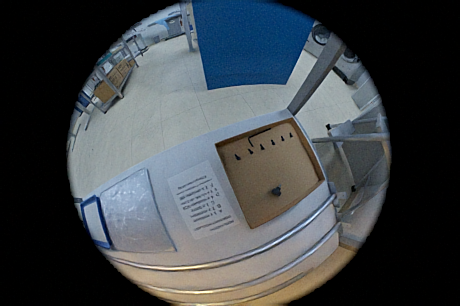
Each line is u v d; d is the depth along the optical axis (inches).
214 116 23.90
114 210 8.72
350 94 36.04
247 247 8.87
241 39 13.40
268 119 13.66
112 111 27.17
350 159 19.41
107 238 6.19
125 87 32.55
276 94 26.89
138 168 11.43
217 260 7.94
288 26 8.78
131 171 11.26
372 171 10.29
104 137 23.02
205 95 26.20
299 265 7.20
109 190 9.61
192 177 11.26
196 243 8.95
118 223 8.14
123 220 8.47
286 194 10.61
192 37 57.42
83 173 17.80
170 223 9.56
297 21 6.69
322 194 10.46
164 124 23.45
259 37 12.87
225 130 13.04
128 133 23.00
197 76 29.57
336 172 19.76
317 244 7.63
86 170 18.45
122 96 28.45
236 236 9.35
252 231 9.51
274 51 16.48
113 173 19.17
